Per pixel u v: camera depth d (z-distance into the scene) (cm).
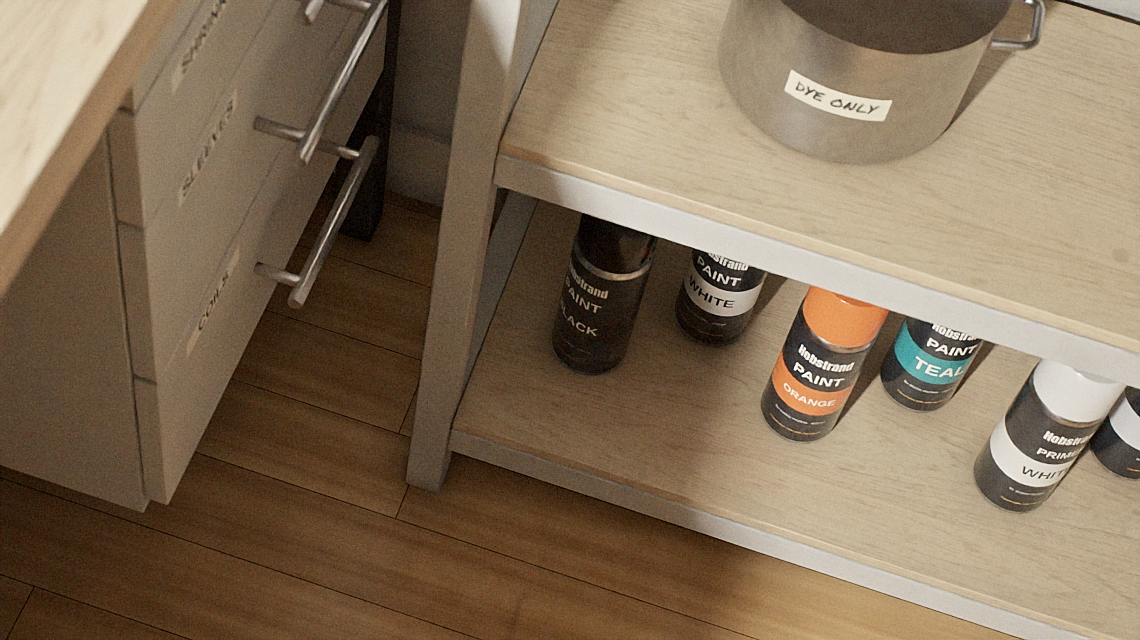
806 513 146.6
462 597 151.3
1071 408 136.1
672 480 146.8
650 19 127.6
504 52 111.7
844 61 113.7
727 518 146.7
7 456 125.8
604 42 125.6
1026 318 117.1
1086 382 133.5
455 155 120.8
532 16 126.4
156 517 152.1
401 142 170.5
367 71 145.8
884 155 120.8
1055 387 135.9
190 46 96.9
